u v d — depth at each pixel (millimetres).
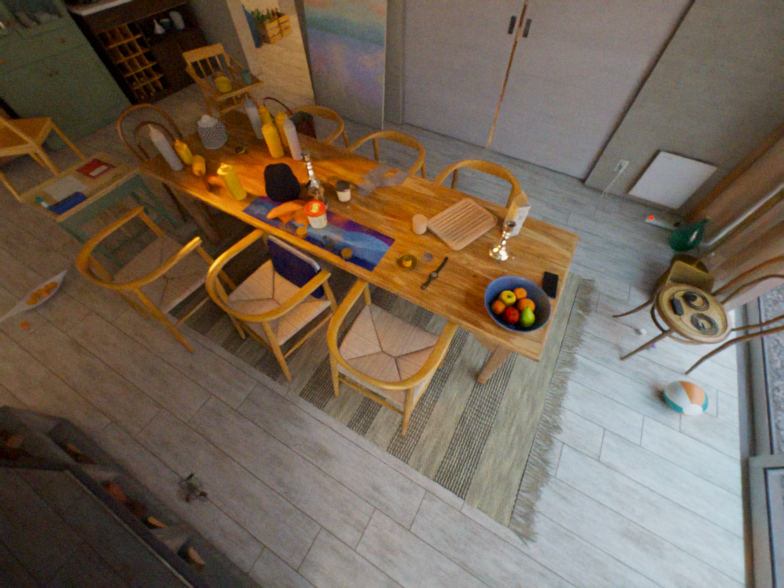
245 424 1917
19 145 2691
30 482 1182
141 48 3646
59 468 1363
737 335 2295
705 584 1550
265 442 1864
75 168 2321
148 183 3110
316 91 3745
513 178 2131
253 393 2018
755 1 1891
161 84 3925
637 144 2716
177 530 1523
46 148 3395
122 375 2068
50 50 3015
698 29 2079
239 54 4147
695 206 2845
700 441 1904
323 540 1620
